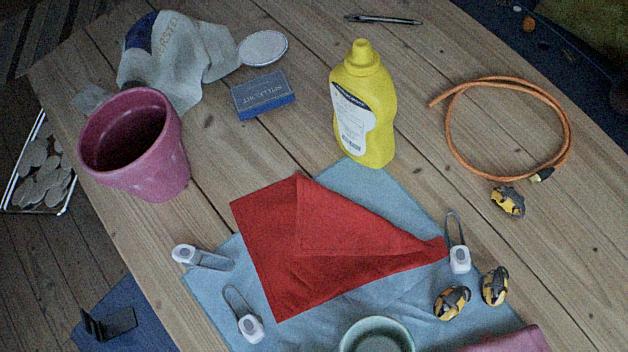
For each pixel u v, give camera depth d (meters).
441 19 0.641
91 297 1.323
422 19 0.640
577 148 0.596
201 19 0.642
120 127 0.506
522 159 0.590
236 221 0.567
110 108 0.477
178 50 0.574
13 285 1.330
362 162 0.571
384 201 0.574
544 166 0.580
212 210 0.571
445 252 0.547
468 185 0.581
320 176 0.580
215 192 0.576
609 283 0.559
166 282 0.553
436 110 0.603
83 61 0.630
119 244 0.562
